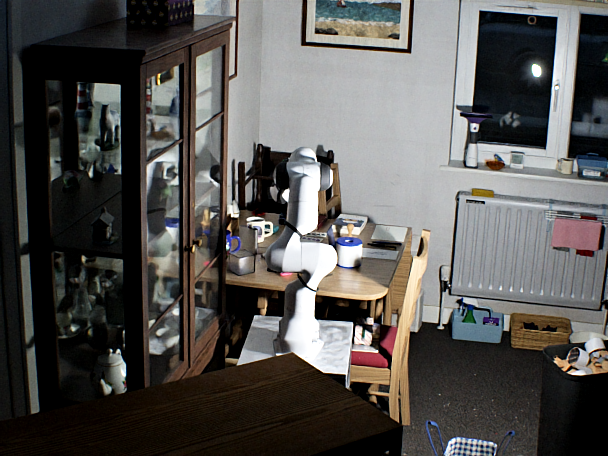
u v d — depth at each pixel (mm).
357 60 5308
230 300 5302
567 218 5039
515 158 5348
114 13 3431
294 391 2648
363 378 4087
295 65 5390
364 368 4073
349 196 5530
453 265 5508
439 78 5238
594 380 3909
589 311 5407
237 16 4848
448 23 5146
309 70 5381
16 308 2951
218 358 3855
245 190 5381
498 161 5406
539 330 5247
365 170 5468
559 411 3980
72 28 3119
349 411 2552
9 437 2346
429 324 5591
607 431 4018
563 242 5014
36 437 2355
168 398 2582
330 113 5422
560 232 5002
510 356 5216
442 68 5219
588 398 3933
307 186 3684
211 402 2572
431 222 5468
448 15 5134
